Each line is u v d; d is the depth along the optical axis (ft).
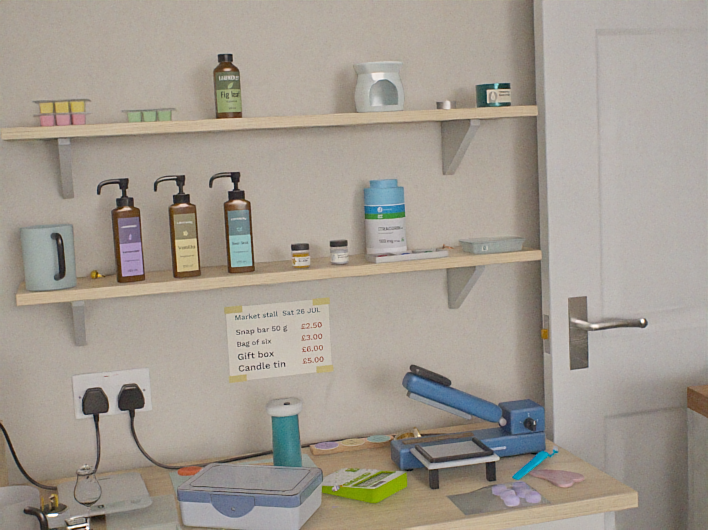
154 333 6.433
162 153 6.330
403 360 6.923
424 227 6.865
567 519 5.501
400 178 6.781
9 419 6.241
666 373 6.940
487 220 6.988
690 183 6.842
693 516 5.866
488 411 6.198
